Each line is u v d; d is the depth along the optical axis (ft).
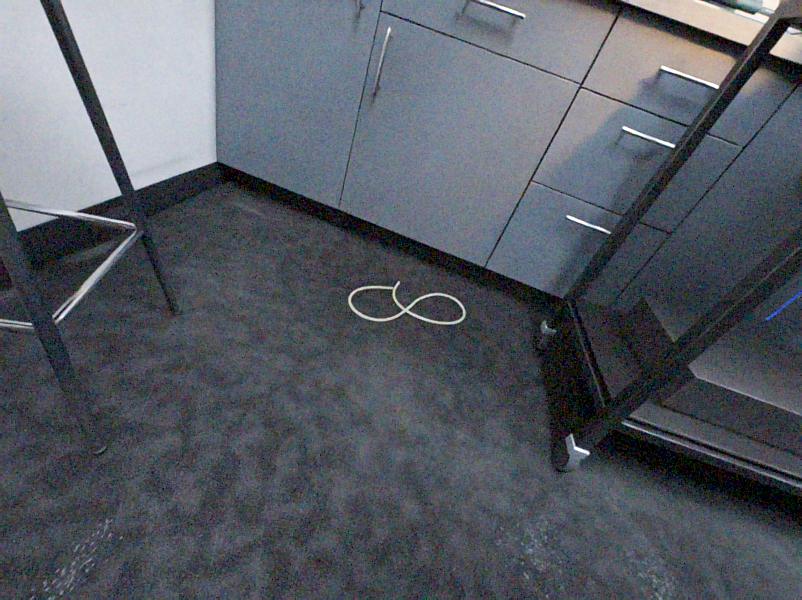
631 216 3.003
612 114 3.211
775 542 2.873
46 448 1.980
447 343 3.598
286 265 3.829
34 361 2.321
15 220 2.640
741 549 2.735
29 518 1.744
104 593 1.623
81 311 2.700
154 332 2.739
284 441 2.381
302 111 3.895
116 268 3.124
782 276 1.701
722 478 3.246
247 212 4.416
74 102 2.709
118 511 1.860
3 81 2.274
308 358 2.964
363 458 2.445
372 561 2.006
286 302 3.397
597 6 2.865
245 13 3.533
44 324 1.572
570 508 2.595
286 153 4.198
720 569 2.561
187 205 4.166
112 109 3.004
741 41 2.691
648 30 2.864
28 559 1.638
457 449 2.704
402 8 3.193
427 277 4.440
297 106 3.880
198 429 2.285
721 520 2.889
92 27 2.630
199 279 3.305
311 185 4.334
